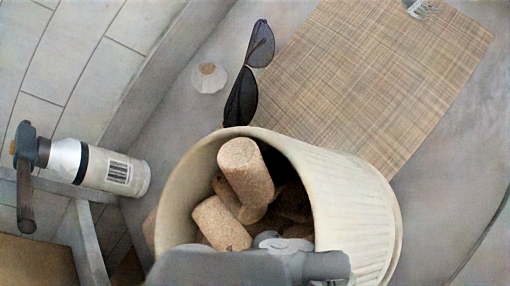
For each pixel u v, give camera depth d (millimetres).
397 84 277
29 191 273
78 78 449
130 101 494
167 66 491
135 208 497
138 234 474
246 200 184
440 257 207
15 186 486
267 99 376
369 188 207
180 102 491
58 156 367
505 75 201
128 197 520
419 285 211
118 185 441
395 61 283
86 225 472
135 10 432
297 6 391
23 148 312
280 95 366
